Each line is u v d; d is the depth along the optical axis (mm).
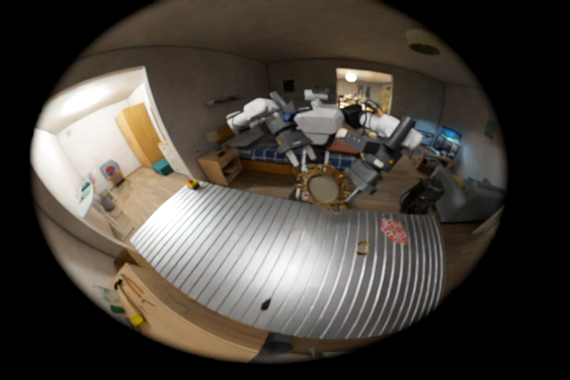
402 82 1720
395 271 261
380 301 163
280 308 250
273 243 528
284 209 680
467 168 899
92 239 439
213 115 1891
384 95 4790
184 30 475
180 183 2208
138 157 2858
